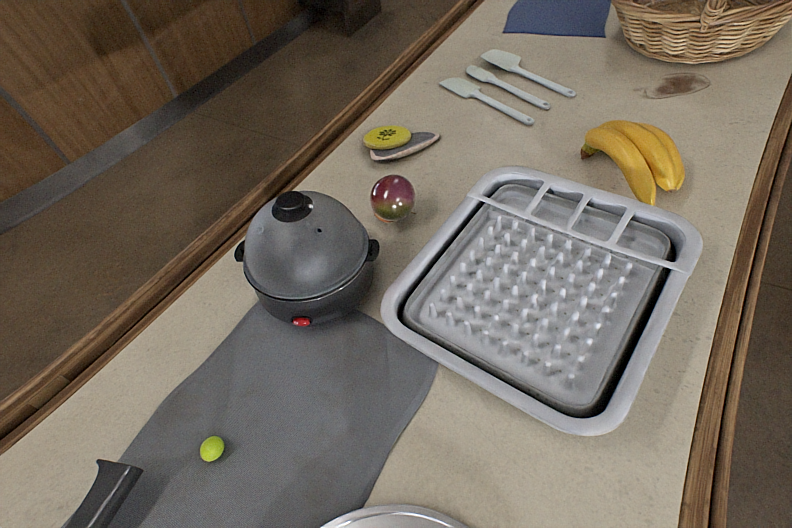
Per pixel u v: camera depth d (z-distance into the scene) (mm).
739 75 1000
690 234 650
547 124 969
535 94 1043
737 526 1154
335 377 646
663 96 986
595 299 638
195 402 644
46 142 2097
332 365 658
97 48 2145
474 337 620
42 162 2109
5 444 643
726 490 531
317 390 637
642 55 1094
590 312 626
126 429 633
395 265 767
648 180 752
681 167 804
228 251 826
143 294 741
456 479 550
